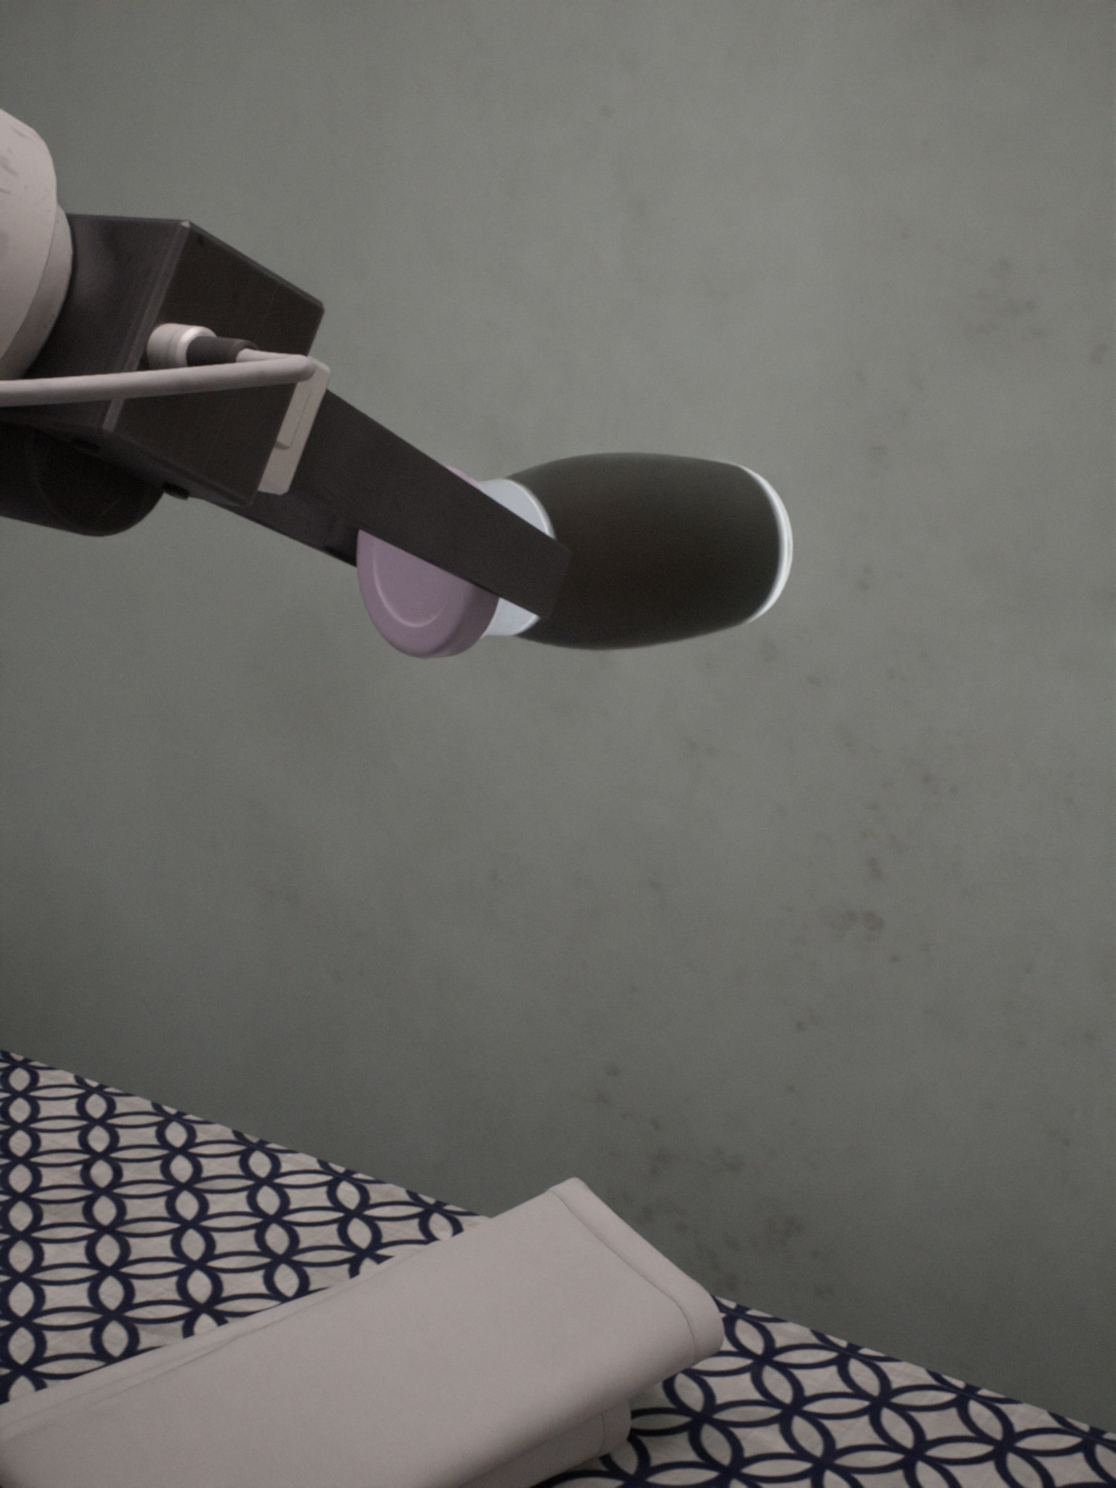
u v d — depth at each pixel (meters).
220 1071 1.191
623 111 0.949
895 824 0.951
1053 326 0.870
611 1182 1.069
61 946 1.236
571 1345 0.786
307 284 1.055
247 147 1.057
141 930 1.201
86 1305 0.916
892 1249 0.995
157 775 1.171
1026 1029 0.938
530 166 0.978
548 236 0.981
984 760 0.923
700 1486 0.815
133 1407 0.778
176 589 1.137
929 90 0.877
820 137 0.905
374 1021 1.127
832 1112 0.997
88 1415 0.777
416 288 1.023
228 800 1.148
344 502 0.520
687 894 1.013
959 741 0.927
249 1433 0.768
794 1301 1.028
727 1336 0.915
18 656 1.207
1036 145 0.859
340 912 1.124
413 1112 1.126
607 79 0.950
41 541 1.180
